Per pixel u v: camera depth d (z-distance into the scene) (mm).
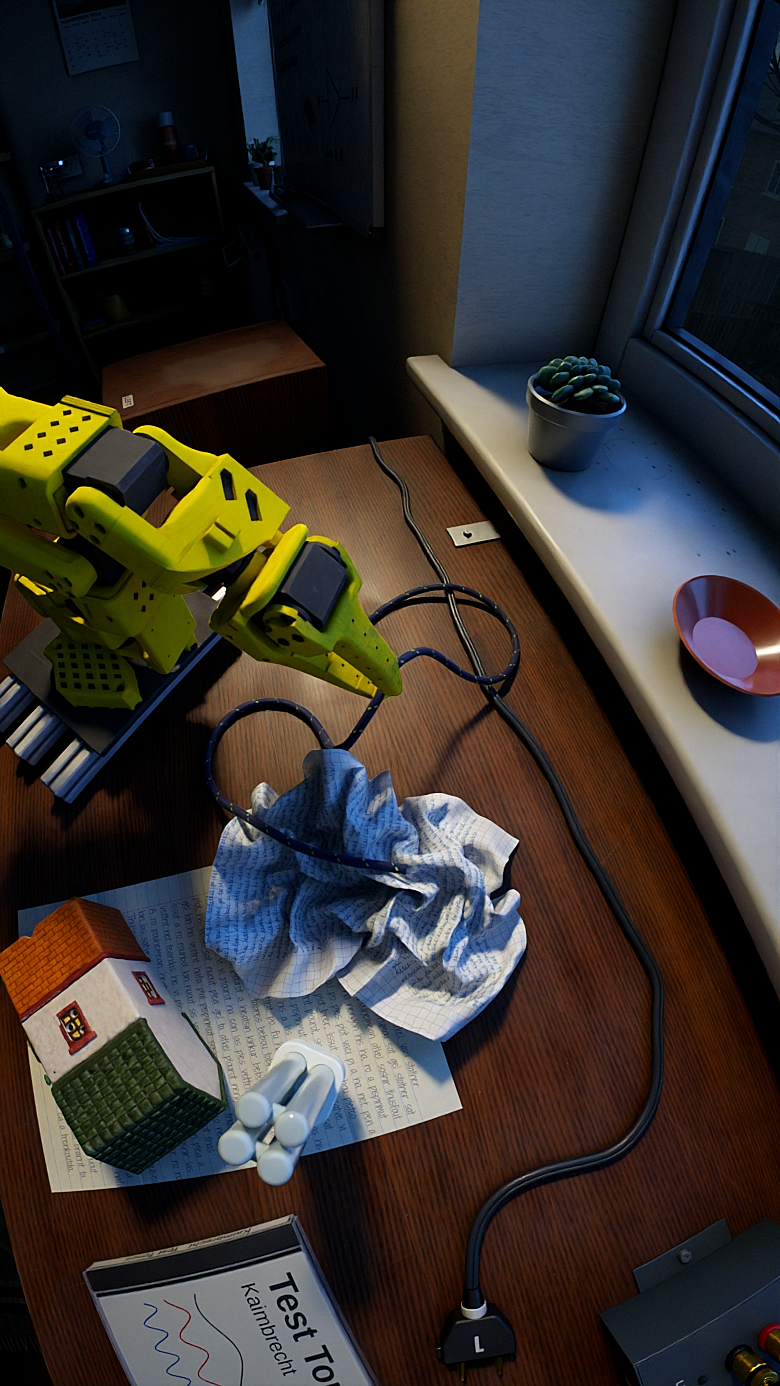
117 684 293
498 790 303
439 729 324
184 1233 175
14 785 300
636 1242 169
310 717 321
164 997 228
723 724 258
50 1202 175
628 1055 222
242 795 301
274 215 1009
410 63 298
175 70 1218
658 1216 176
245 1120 124
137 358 534
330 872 268
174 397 469
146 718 328
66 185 1461
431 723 327
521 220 350
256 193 1272
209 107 1391
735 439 356
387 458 478
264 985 242
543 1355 140
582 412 350
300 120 627
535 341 464
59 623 289
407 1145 203
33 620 375
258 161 1246
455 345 450
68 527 176
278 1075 155
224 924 242
